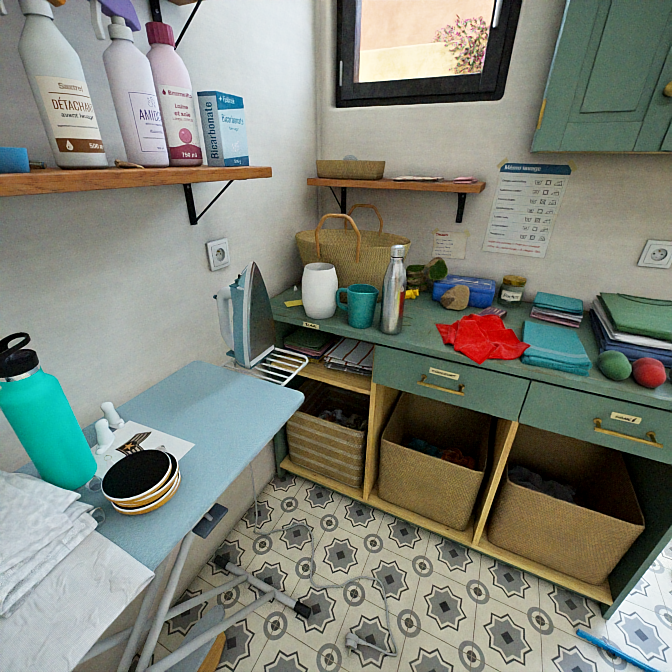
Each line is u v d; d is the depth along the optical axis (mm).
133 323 823
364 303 1037
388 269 969
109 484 532
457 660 1060
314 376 1274
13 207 578
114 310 774
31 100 571
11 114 552
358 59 1284
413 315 1178
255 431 704
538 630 1129
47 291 648
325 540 1387
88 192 676
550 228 1177
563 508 1071
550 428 935
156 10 715
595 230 1127
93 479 575
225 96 725
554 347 945
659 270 1099
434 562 1316
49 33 465
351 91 1303
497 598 1210
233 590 1224
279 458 1591
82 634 399
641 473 1125
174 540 507
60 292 669
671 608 1189
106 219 717
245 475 1426
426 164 1260
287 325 1403
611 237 1117
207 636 855
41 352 661
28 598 433
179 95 671
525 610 1179
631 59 765
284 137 1192
